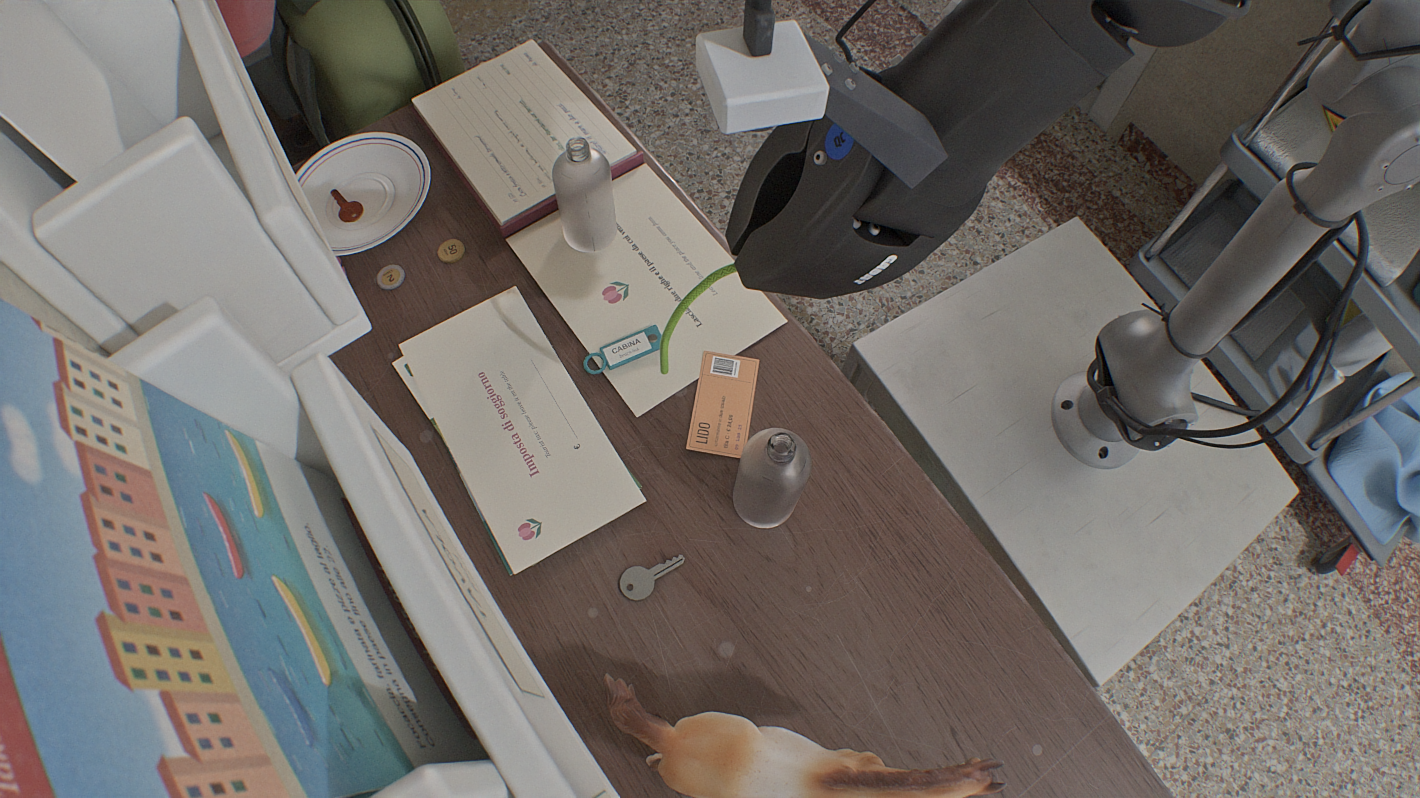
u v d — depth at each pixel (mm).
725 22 1940
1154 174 1761
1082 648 648
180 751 96
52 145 173
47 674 80
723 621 541
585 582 551
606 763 499
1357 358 1318
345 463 185
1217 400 745
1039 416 741
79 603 94
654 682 523
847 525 571
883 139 275
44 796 67
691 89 1829
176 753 94
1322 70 333
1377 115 304
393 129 725
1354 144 322
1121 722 1245
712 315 639
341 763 135
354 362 619
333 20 706
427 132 722
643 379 614
